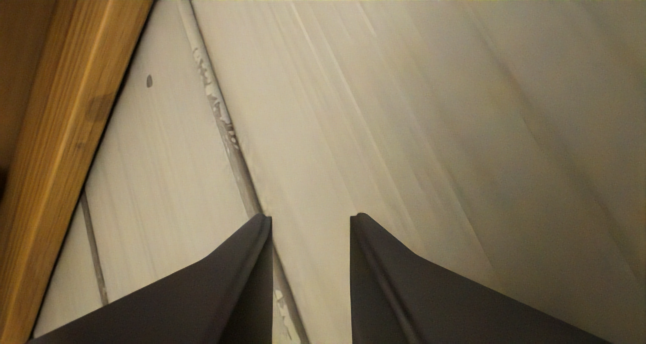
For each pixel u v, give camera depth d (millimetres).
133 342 75
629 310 115
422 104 156
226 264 102
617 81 118
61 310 370
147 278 276
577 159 124
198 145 243
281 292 201
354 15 176
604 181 120
